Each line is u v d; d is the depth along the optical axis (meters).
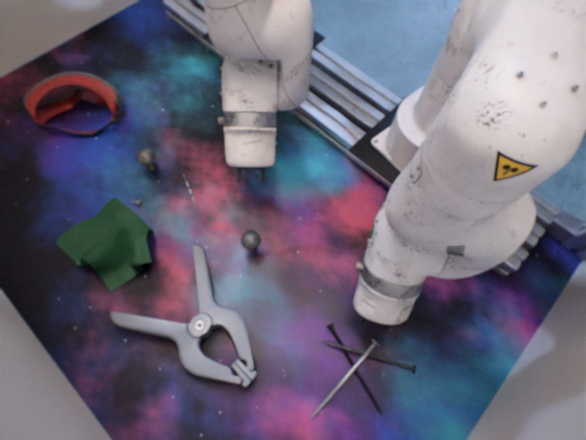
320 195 0.647
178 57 0.775
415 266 0.408
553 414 0.387
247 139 0.519
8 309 0.531
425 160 0.259
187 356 0.499
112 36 0.796
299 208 0.635
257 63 0.485
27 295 0.561
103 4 0.793
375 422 0.503
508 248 0.314
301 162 0.675
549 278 0.595
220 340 0.542
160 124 0.702
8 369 0.415
